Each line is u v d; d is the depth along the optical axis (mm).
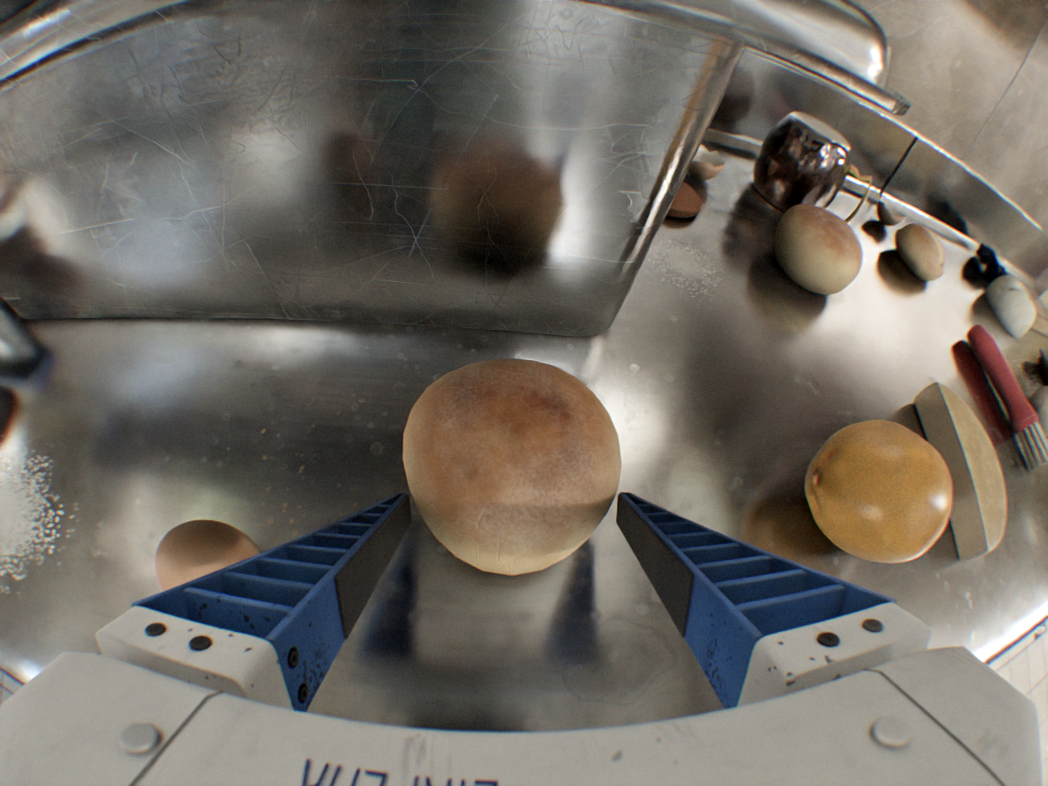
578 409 165
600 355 251
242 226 169
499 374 169
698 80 118
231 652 56
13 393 177
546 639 168
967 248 509
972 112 337
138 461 178
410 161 150
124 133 114
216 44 95
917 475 152
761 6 64
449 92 126
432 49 111
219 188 149
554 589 180
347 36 104
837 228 283
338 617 92
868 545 164
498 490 144
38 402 179
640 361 252
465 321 237
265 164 143
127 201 143
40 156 106
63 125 99
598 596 180
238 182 148
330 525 126
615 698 156
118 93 98
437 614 168
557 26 105
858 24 62
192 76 103
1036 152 337
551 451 152
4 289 171
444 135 141
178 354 215
